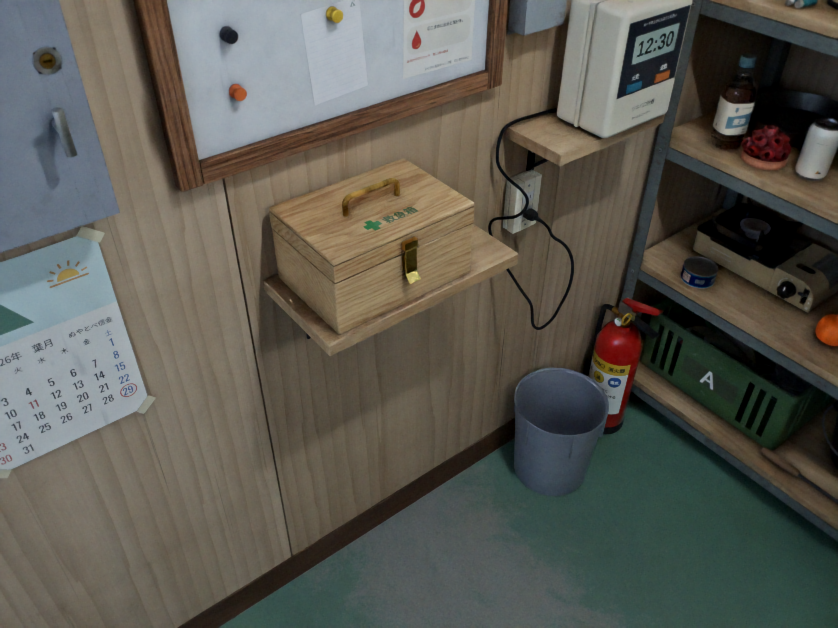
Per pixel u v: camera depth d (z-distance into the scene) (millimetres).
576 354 2163
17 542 1252
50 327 1082
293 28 1065
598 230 1890
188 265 1182
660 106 1461
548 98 1511
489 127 1447
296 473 1630
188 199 1121
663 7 1309
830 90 1881
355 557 1886
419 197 1221
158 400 1285
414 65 1234
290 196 1236
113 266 1101
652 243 2104
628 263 2077
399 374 1678
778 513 1987
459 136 1409
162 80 974
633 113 1416
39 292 1044
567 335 2071
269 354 1393
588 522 1965
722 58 1837
